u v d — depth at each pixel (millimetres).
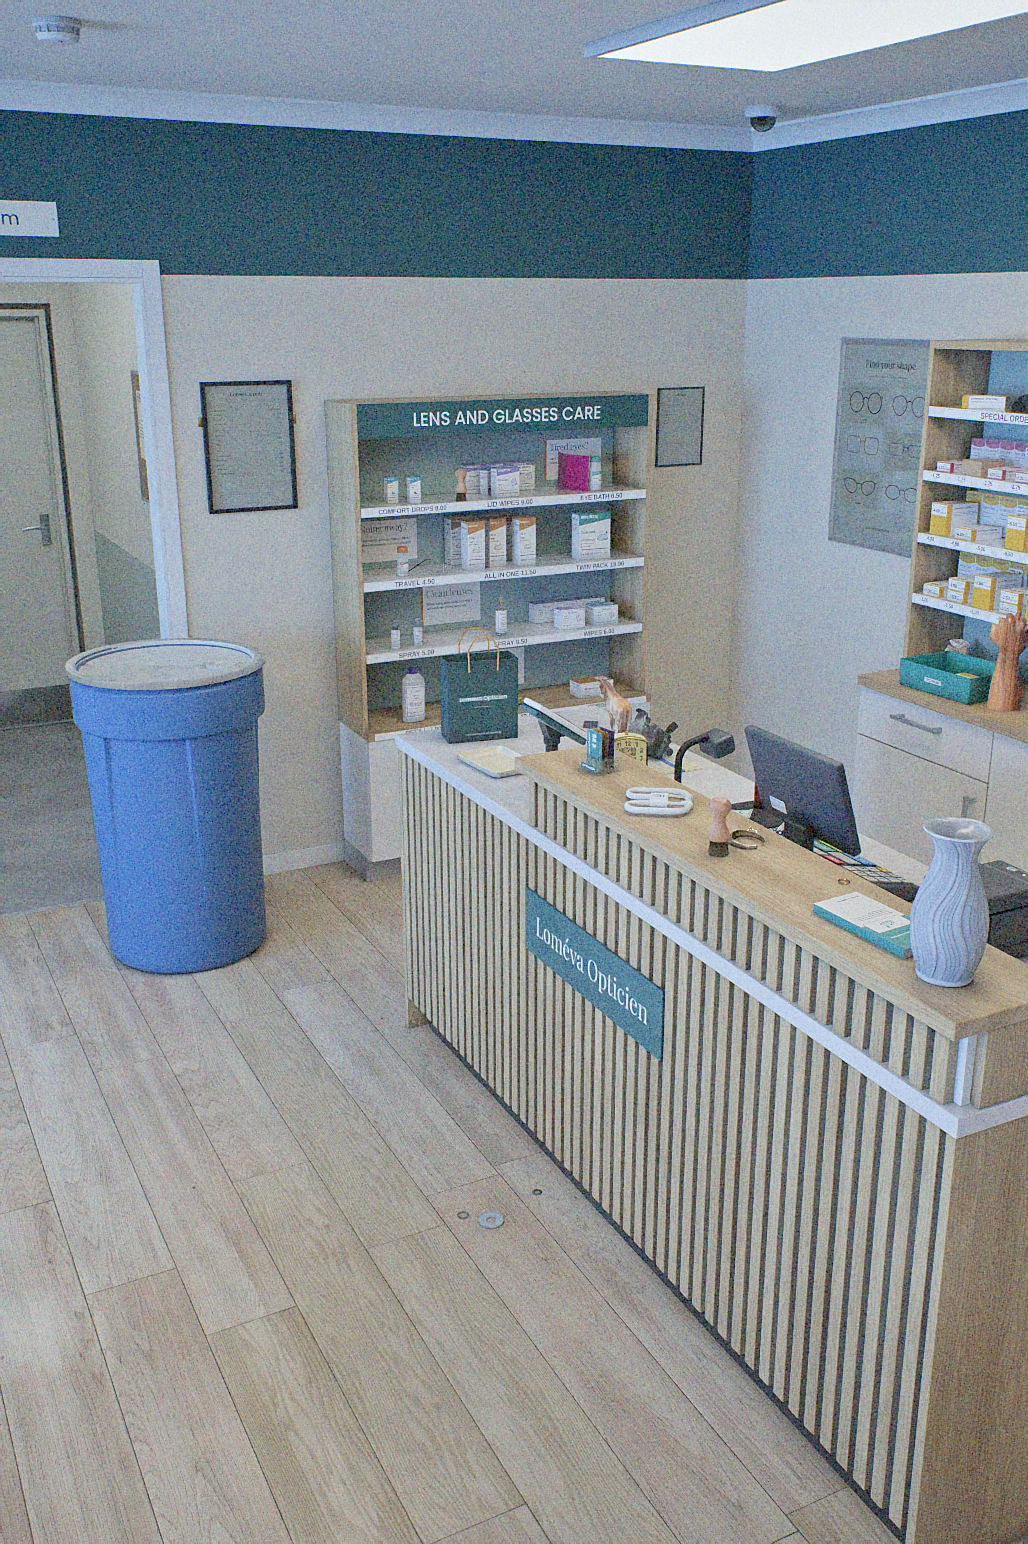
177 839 4421
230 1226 3337
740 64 3739
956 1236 2184
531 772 3165
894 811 4644
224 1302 3085
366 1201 3427
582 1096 3257
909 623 4704
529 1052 3472
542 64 3928
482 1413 2777
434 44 3624
